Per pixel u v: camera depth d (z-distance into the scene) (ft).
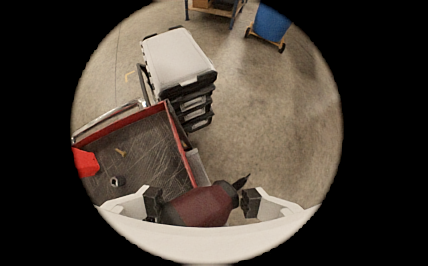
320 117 4.178
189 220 0.203
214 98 4.079
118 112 0.957
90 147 0.781
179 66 1.473
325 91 4.632
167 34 1.663
